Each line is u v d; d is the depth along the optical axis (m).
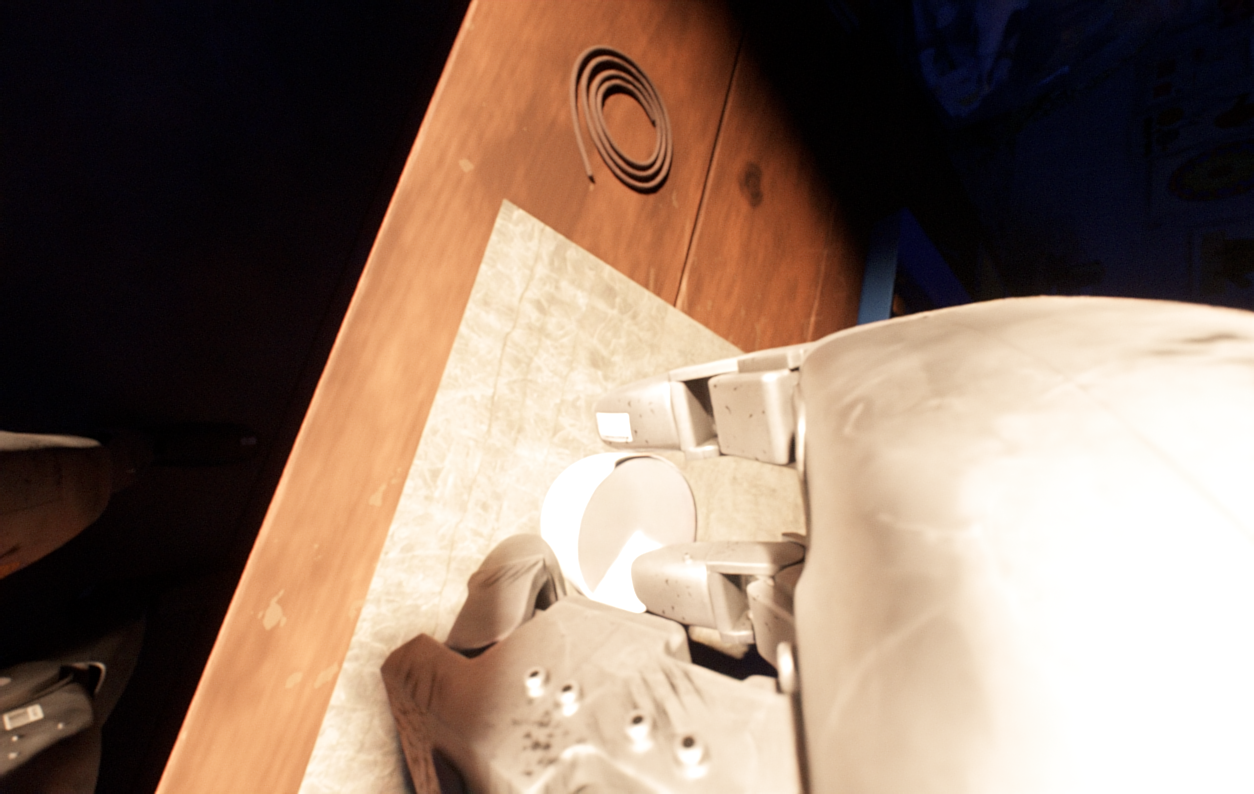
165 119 0.663
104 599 0.604
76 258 0.612
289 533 0.141
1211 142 1.618
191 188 0.681
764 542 0.126
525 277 0.189
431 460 0.166
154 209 0.657
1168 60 1.768
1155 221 1.670
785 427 0.085
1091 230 1.817
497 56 0.182
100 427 0.450
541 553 0.089
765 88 0.295
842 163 0.361
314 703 0.146
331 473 0.148
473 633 0.059
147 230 0.653
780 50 0.305
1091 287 1.688
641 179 0.230
